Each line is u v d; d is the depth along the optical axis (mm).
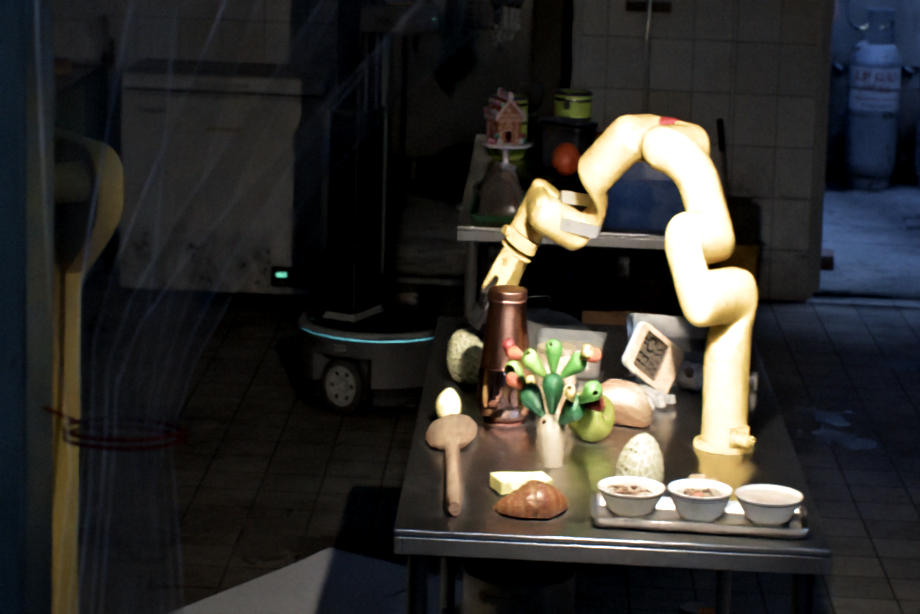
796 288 11334
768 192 11274
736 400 4985
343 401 9002
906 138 14961
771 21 11159
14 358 2727
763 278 11333
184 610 6805
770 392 5522
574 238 5318
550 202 5286
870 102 14585
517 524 4460
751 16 11159
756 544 4397
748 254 10854
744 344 4975
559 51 14962
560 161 8358
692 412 5316
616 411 5138
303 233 10733
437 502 4576
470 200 7910
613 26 11188
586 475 4796
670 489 4484
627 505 4461
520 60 14229
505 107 8522
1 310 2720
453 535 4402
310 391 9082
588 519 4507
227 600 6904
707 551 4391
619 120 5144
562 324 5853
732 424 4990
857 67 14608
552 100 15008
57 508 5170
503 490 4619
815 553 4382
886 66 14554
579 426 5006
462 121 14293
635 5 11159
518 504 4483
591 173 5191
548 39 14954
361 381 8957
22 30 2683
